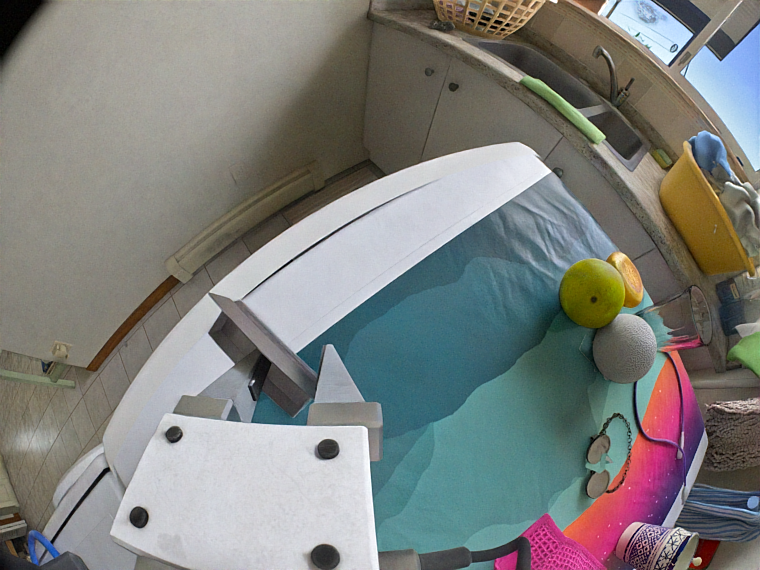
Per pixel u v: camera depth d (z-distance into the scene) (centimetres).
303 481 5.6
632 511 21.4
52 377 55.5
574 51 61.3
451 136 84.5
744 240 29.4
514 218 28.1
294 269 22.5
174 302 105.0
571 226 29.9
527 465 21.3
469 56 52.4
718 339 42.7
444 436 20.9
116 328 85.6
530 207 29.2
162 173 61.0
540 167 32.4
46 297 38.2
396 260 24.4
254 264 21.9
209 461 5.3
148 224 70.6
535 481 20.9
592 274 20.7
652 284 57.6
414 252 24.8
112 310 77.6
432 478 19.7
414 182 27.1
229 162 82.3
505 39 64.5
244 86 58.9
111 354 88.6
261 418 18.6
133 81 27.3
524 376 23.4
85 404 75.4
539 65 70.8
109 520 11.1
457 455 20.6
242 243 119.4
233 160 83.1
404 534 18.0
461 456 20.6
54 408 63.6
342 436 7.0
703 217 38.0
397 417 20.7
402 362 21.9
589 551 19.3
